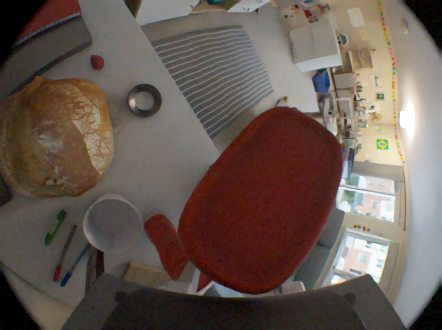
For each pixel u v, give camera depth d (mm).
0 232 73
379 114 3656
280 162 52
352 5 1912
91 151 146
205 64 1083
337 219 2398
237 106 1357
